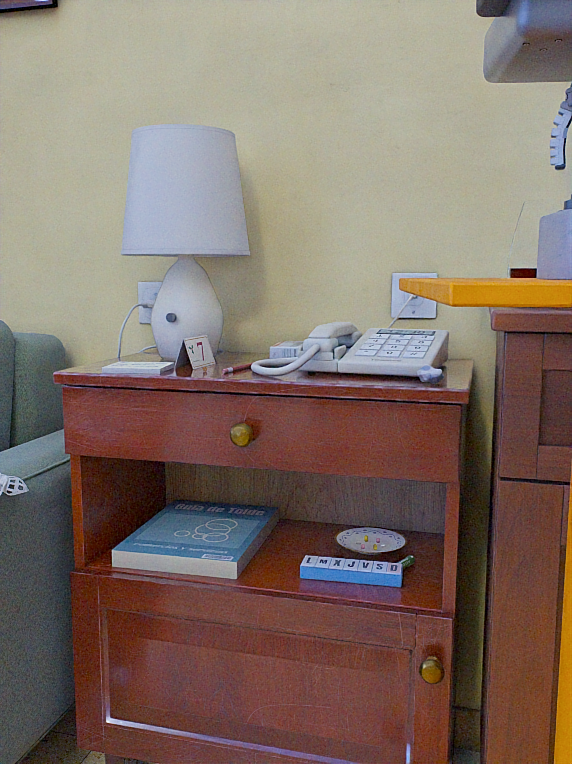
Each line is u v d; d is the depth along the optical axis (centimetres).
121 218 142.2
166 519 130.4
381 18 124.2
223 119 134.0
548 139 120.0
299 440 101.7
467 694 137.5
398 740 104.9
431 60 123.1
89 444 110.7
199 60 133.6
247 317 138.2
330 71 127.7
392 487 132.8
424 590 107.9
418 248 128.0
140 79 137.1
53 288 148.4
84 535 115.8
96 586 114.0
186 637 111.5
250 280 137.0
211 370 111.4
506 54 47.6
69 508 120.4
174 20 133.7
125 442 109.0
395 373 102.9
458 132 123.5
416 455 97.6
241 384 101.9
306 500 137.6
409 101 124.9
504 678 86.1
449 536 99.8
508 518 83.2
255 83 131.5
